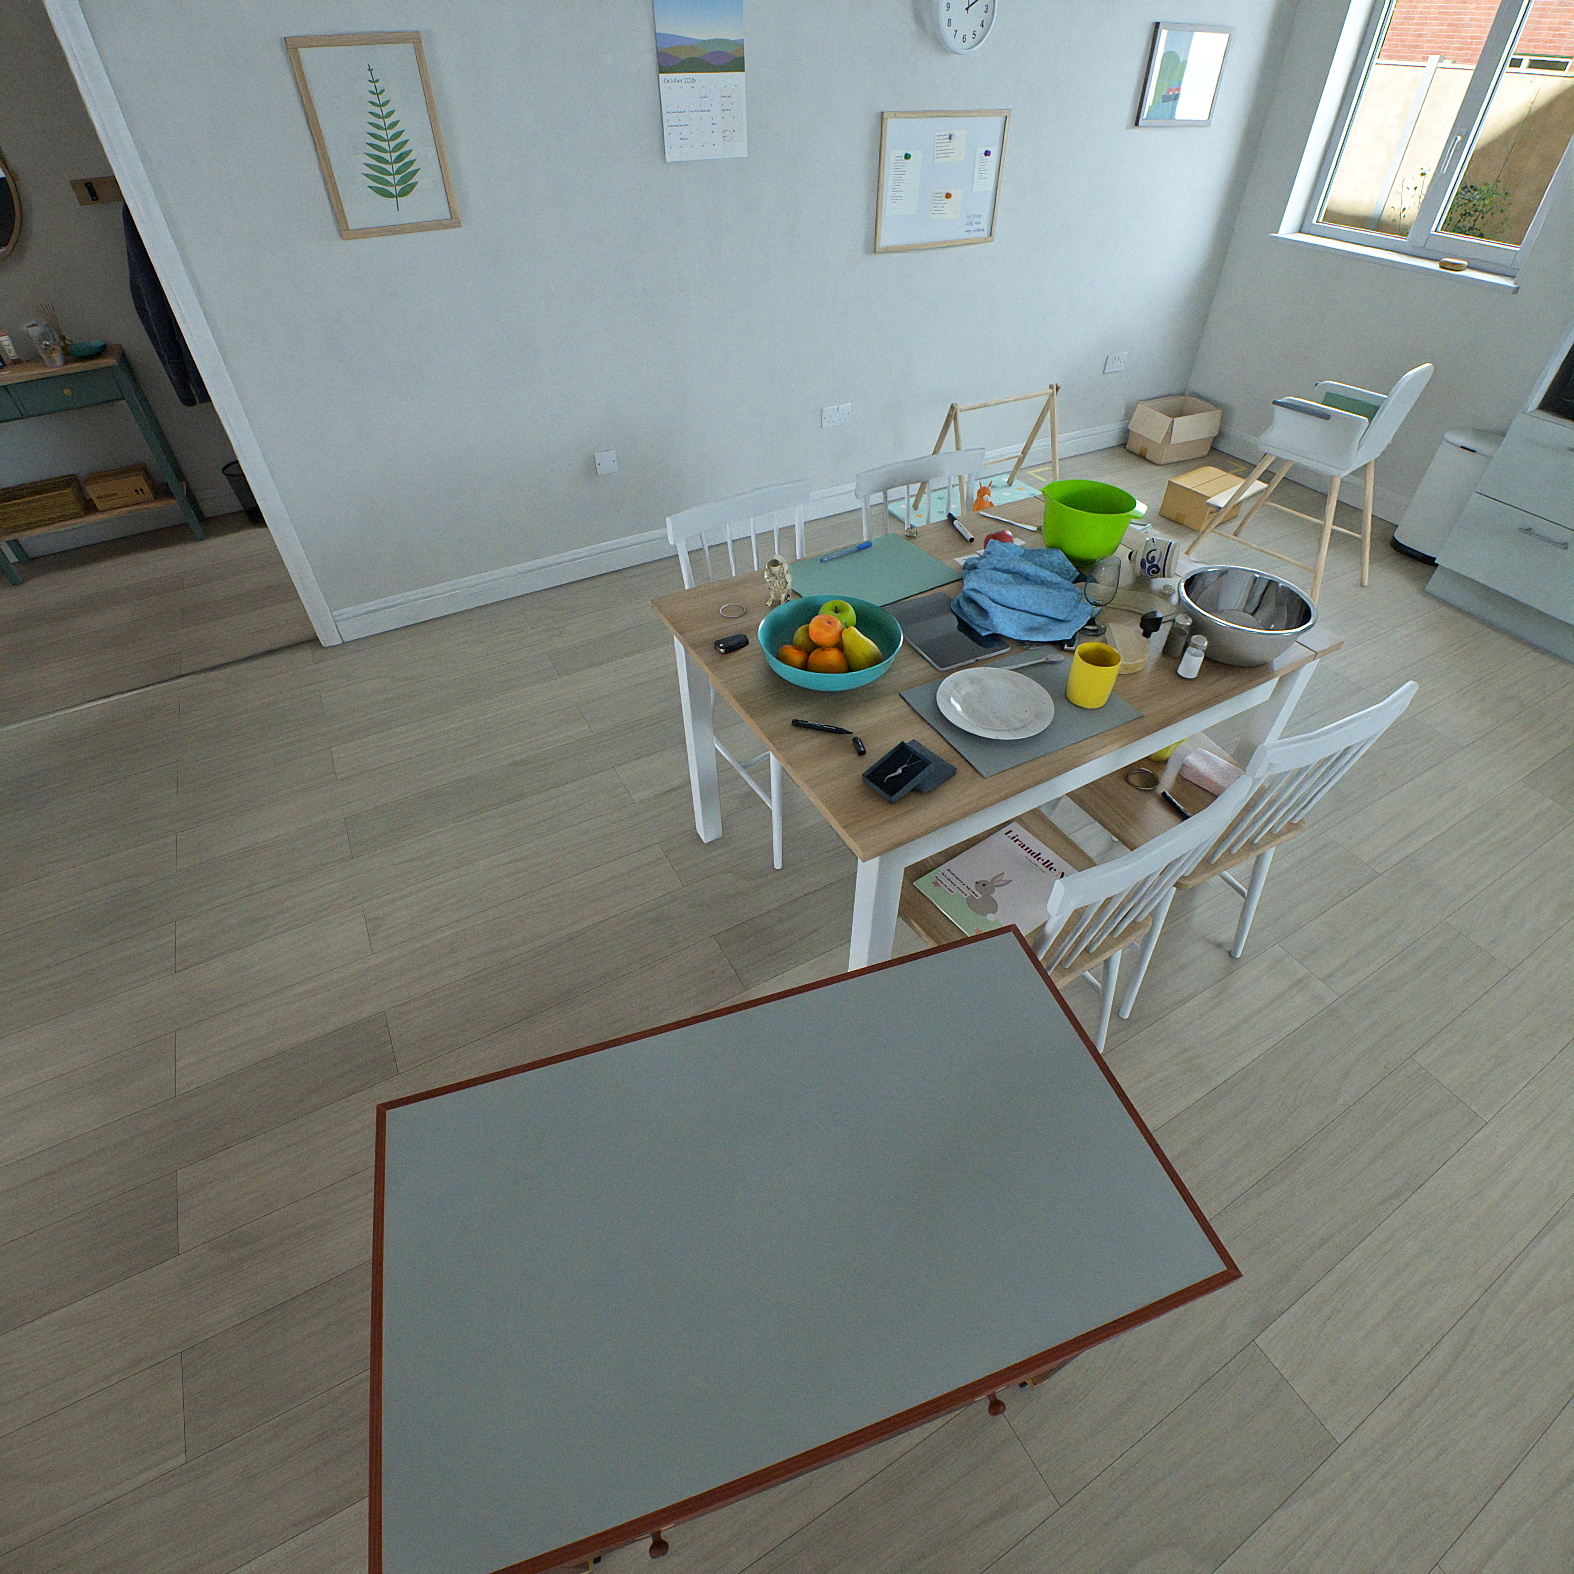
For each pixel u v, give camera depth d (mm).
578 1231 857
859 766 1339
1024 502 2094
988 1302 806
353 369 2482
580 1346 778
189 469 3655
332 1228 1494
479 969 1925
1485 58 2936
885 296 3217
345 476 2656
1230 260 3954
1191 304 4052
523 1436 724
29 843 2226
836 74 2631
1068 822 2277
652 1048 1016
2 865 2165
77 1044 1768
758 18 2427
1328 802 2331
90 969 1917
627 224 2612
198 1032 1795
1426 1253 1445
